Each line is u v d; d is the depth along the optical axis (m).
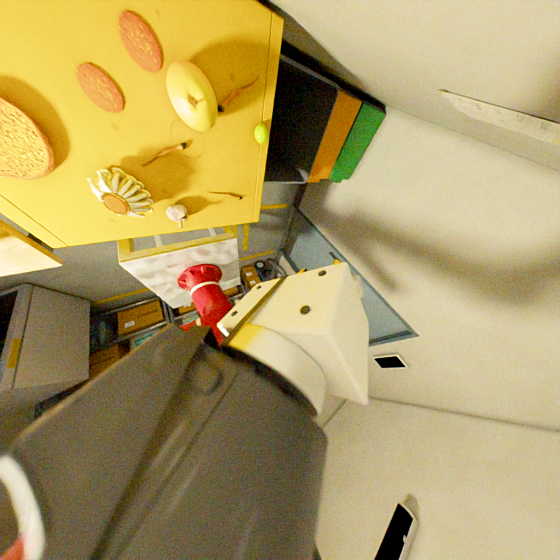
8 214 0.283
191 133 0.324
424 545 0.705
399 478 0.995
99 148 0.278
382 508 0.910
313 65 0.679
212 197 0.455
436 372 1.185
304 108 0.798
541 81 0.161
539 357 0.760
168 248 0.533
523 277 0.727
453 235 0.878
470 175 0.763
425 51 0.202
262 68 0.302
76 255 1.179
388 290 1.298
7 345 0.932
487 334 0.889
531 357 0.781
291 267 2.527
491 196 0.731
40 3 0.174
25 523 0.923
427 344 1.176
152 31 0.219
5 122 0.208
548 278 0.674
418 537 0.736
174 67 0.228
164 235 1.416
